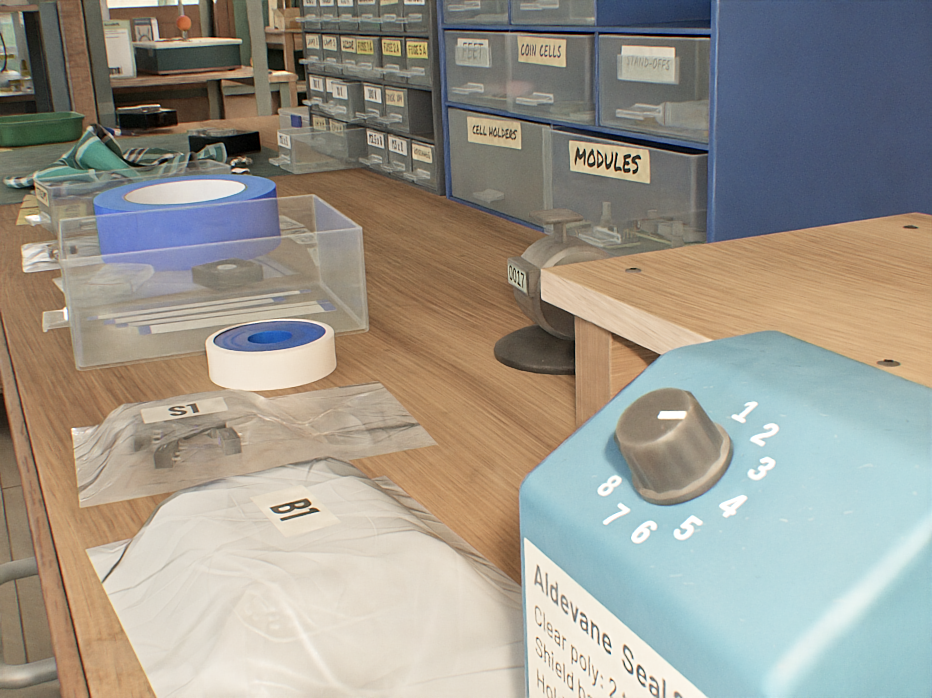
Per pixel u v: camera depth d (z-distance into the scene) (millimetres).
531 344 506
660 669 182
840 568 164
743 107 584
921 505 165
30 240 829
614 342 391
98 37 2548
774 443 191
